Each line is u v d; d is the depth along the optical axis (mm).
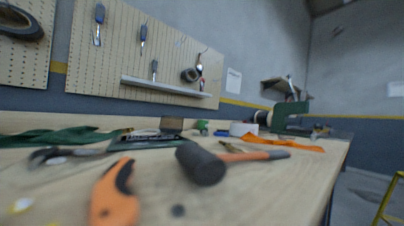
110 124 594
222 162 178
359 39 2096
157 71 710
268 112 1312
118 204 109
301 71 2427
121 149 296
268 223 117
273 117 961
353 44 2143
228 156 238
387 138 1809
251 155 267
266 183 191
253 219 120
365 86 2004
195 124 905
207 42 948
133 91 642
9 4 374
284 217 125
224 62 1078
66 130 381
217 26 1000
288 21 1869
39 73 452
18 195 133
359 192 1421
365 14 2070
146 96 683
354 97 2083
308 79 2582
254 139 556
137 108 681
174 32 756
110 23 566
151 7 689
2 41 402
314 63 2529
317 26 2544
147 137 429
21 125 437
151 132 625
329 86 2329
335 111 2240
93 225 91
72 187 152
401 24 1802
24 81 433
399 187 1603
